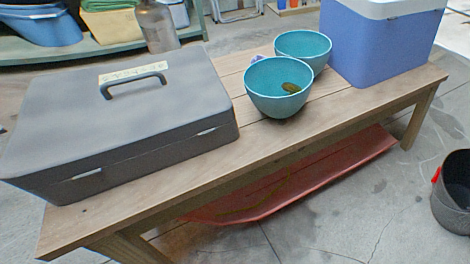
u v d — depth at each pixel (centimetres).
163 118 51.1
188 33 167.9
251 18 215.7
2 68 131.1
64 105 49.5
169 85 58.8
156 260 60.8
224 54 170.7
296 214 98.8
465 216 86.4
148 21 124.4
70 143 43.3
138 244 54.9
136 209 47.2
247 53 93.6
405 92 89.6
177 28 167.3
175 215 56.6
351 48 80.6
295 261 85.7
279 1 226.0
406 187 115.4
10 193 86.9
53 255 41.4
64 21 133.3
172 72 62.5
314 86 84.8
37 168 39.4
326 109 77.6
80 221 44.1
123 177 49.1
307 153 76.6
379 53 80.5
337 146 126.7
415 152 131.5
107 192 48.6
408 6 75.5
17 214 82.4
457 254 94.9
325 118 74.8
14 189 87.9
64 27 134.0
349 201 106.5
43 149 41.8
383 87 89.8
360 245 93.5
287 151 66.7
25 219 81.6
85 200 46.8
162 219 54.6
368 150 125.0
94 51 138.7
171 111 52.9
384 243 95.2
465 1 354.0
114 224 44.9
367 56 78.5
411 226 101.7
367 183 114.2
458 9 318.4
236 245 86.1
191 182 53.7
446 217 96.1
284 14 224.5
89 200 46.9
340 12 78.2
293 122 71.9
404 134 126.9
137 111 51.3
